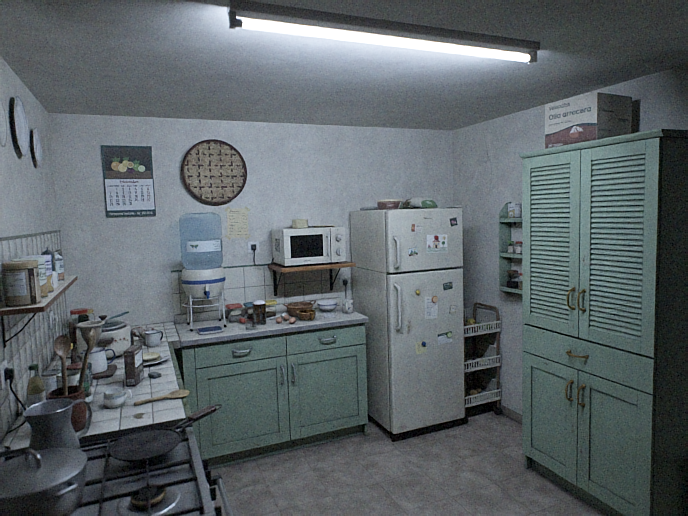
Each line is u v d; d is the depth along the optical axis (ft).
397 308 10.610
